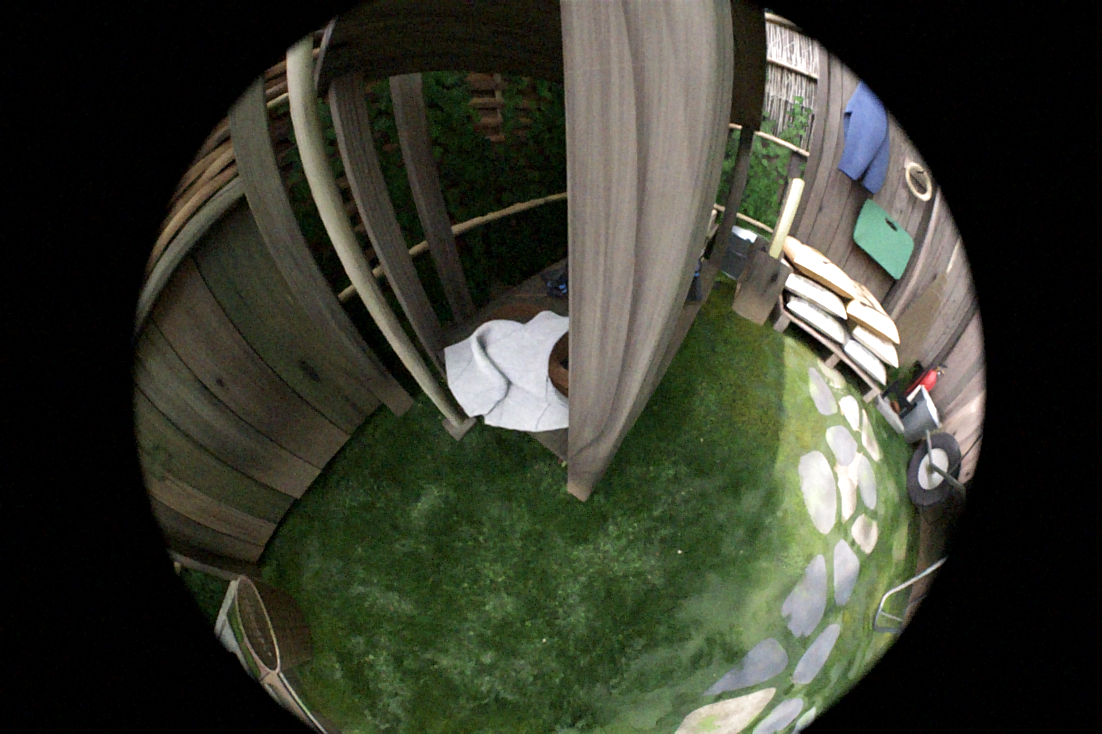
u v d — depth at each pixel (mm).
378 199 209
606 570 351
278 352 256
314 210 236
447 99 269
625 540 390
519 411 369
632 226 61
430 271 578
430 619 272
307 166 81
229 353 147
